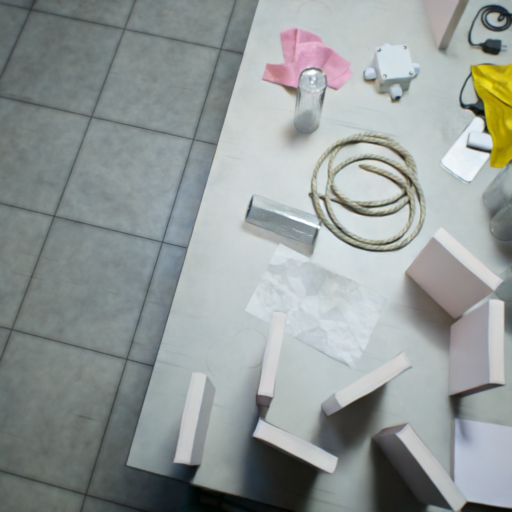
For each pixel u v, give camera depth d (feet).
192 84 7.013
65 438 5.656
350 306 3.561
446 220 3.754
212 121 6.840
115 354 5.928
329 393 3.391
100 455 5.603
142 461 3.269
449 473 3.244
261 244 3.702
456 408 3.362
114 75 7.058
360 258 3.669
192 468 3.256
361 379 2.810
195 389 2.796
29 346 5.957
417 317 3.541
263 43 4.221
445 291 3.377
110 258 6.274
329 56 4.126
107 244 6.328
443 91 4.081
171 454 3.281
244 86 4.098
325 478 3.237
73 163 6.659
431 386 3.403
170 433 3.319
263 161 3.900
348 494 3.209
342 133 3.970
